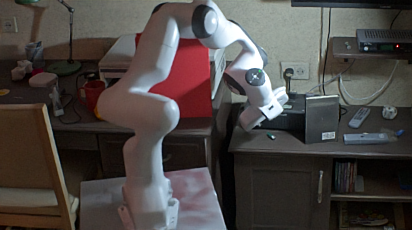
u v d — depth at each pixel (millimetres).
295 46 2777
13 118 2150
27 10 2924
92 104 2437
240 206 2690
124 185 1962
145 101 1798
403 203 2903
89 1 2851
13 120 2154
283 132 2645
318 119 2501
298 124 2626
